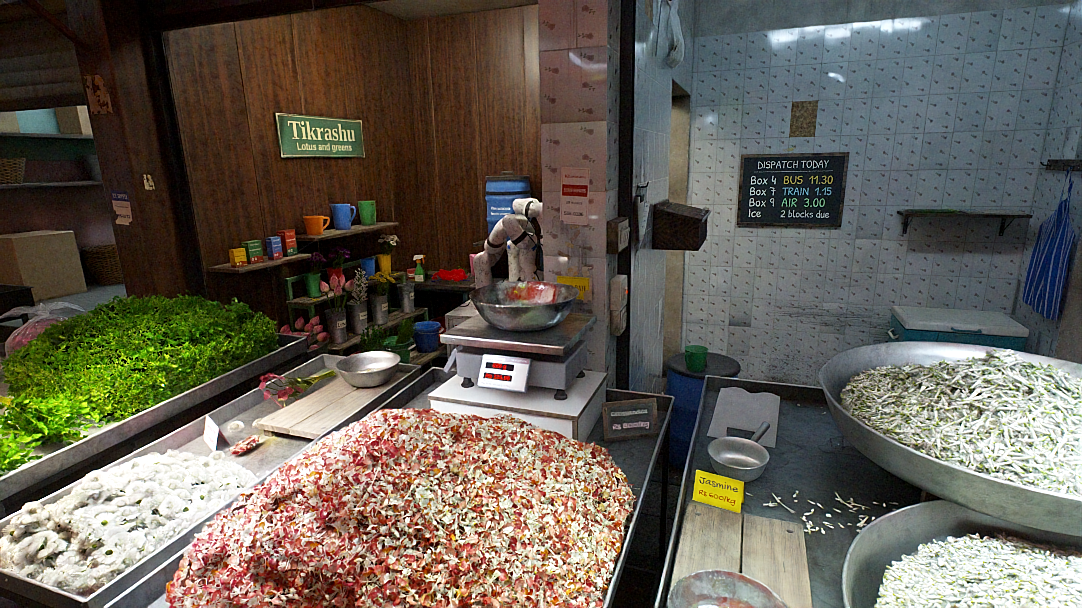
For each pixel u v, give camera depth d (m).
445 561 0.987
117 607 1.101
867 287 3.821
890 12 3.417
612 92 1.857
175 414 1.836
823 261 3.876
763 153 3.845
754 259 4.029
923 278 3.693
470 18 4.317
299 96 3.527
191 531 1.306
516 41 4.244
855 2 3.465
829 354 4.008
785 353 4.112
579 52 1.789
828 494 1.468
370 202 4.016
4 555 1.253
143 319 1.988
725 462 1.619
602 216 1.892
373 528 1.071
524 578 0.989
